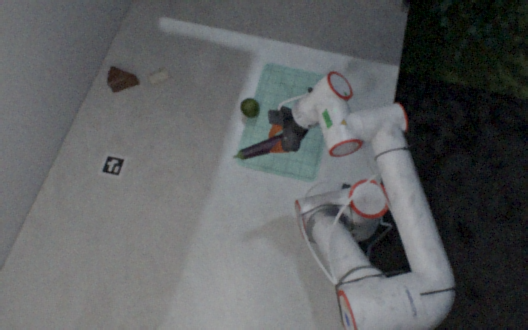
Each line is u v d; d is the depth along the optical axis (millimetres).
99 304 1335
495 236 2288
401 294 830
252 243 1416
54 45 1383
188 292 1352
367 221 1229
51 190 1479
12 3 1168
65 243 1408
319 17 1792
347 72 1685
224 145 1555
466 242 2273
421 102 2609
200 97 1633
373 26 1776
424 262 874
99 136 1563
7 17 1162
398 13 1805
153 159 1530
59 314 1322
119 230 1427
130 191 1481
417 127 2541
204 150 1546
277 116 1088
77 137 1560
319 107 1008
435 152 2478
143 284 1360
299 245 1415
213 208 1461
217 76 1671
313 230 1159
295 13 1798
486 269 2219
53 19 1349
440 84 2661
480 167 2444
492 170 2438
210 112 1608
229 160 1532
